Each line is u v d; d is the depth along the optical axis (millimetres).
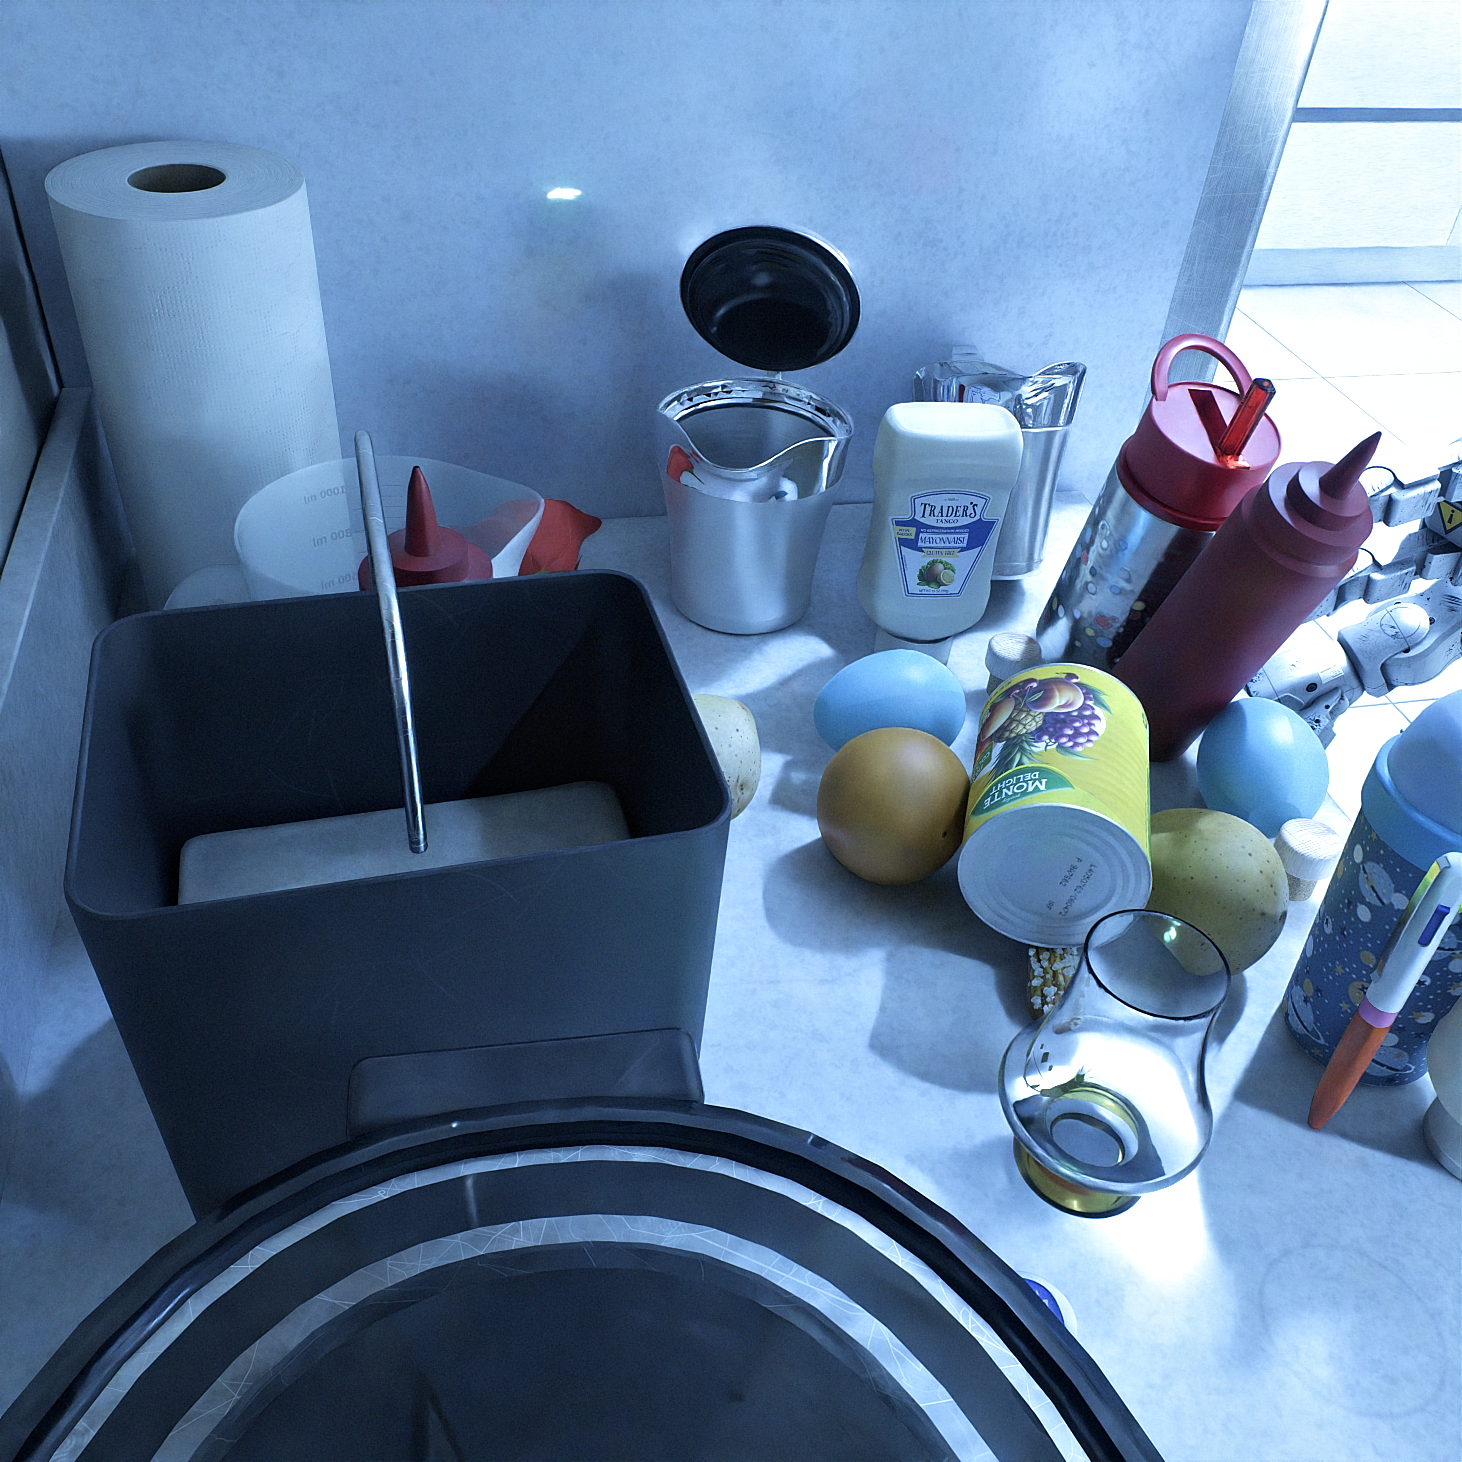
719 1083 537
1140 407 900
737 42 703
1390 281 3869
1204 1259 492
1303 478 574
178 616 446
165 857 486
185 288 599
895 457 665
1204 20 748
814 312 702
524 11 673
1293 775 630
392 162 704
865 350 830
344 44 665
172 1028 374
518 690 501
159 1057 381
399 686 330
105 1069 525
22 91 648
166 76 657
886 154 757
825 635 776
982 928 610
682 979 421
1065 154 779
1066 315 845
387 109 687
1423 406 3240
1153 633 659
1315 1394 456
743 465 791
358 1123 299
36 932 548
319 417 681
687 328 796
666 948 409
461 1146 297
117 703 443
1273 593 593
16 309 672
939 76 736
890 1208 290
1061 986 562
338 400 778
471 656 486
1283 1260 493
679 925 404
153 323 607
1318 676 1005
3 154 663
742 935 598
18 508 643
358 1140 294
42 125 659
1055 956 573
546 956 397
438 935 379
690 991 428
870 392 849
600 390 809
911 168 765
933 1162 516
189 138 676
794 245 676
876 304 812
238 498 667
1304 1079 557
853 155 753
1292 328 3561
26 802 551
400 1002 393
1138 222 816
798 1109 530
